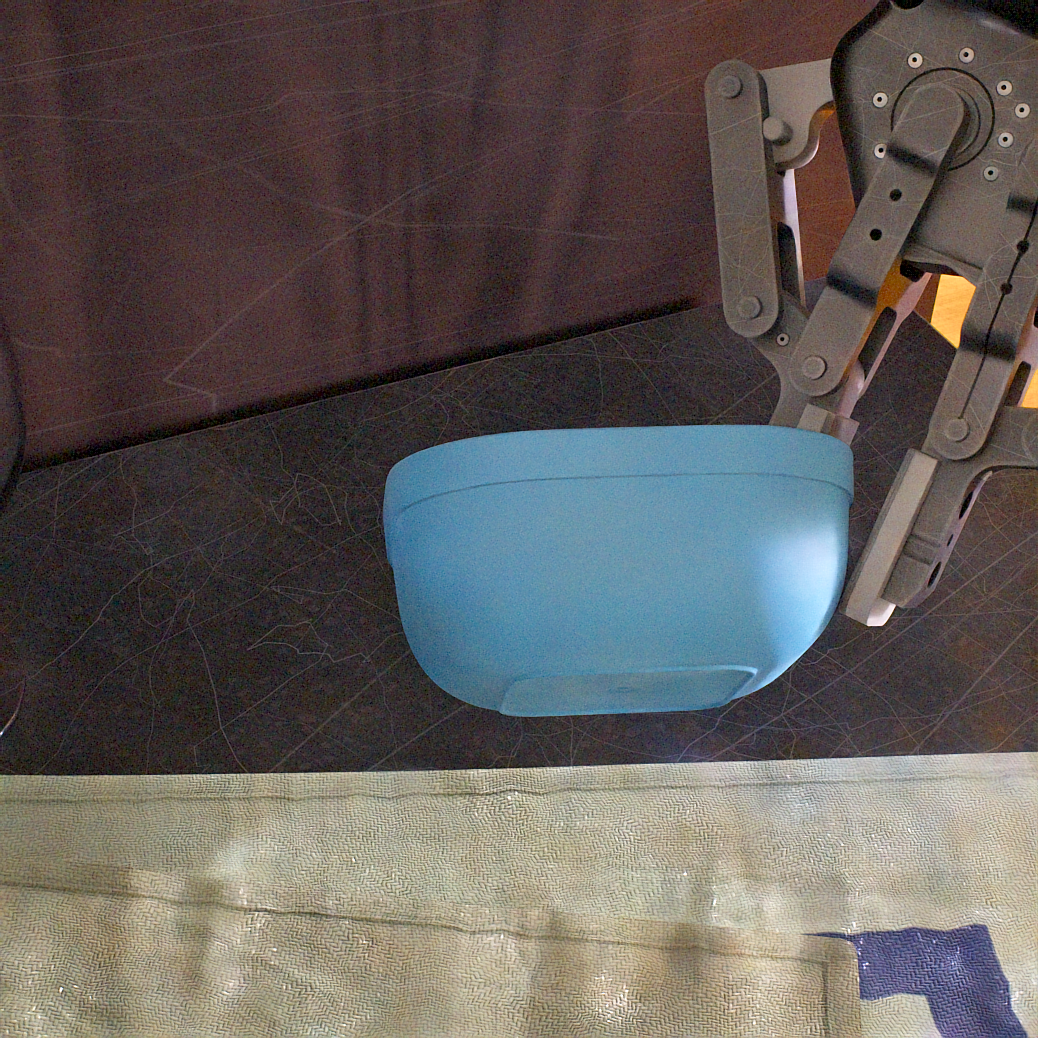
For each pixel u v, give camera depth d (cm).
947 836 55.3
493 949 51.4
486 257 69.8
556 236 70.7
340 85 63.8
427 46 64.4
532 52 66.3
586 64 67.4
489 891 52.9
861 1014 50.9
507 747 56.7
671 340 70.7
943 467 49.7
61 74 59.6
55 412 65.6
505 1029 49.8
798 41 70.8
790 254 52.6
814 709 58.5
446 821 54.5
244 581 60.7
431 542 48.4
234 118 62.8
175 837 53.5
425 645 50.7
